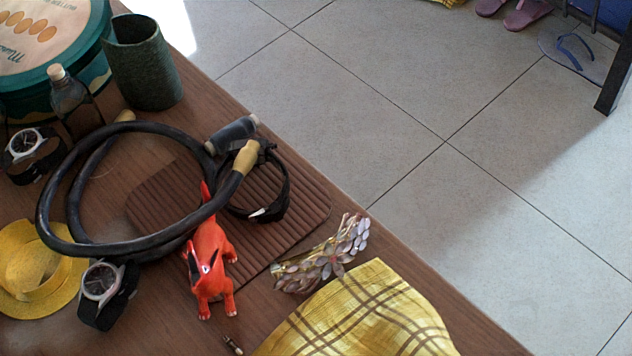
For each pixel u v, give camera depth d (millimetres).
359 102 1692
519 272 1377
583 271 1364
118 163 623
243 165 543
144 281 546
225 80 1775
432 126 1628
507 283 1365
